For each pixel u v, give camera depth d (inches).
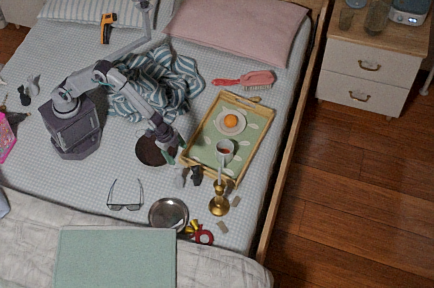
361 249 98.74
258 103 95.02
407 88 104.96
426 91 118.99
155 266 72.20
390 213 102.56
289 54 101.51
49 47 108.68
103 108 97.44
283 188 107.93
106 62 71.81
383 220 101.81
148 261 72.68
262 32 99.06
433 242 98.32
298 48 102.97
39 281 73.75
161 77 97.33
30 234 77.33
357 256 98.00
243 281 70.70
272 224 95.99
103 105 97.92
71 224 77.69
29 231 77.57
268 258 99.29
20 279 74.01
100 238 75.55
